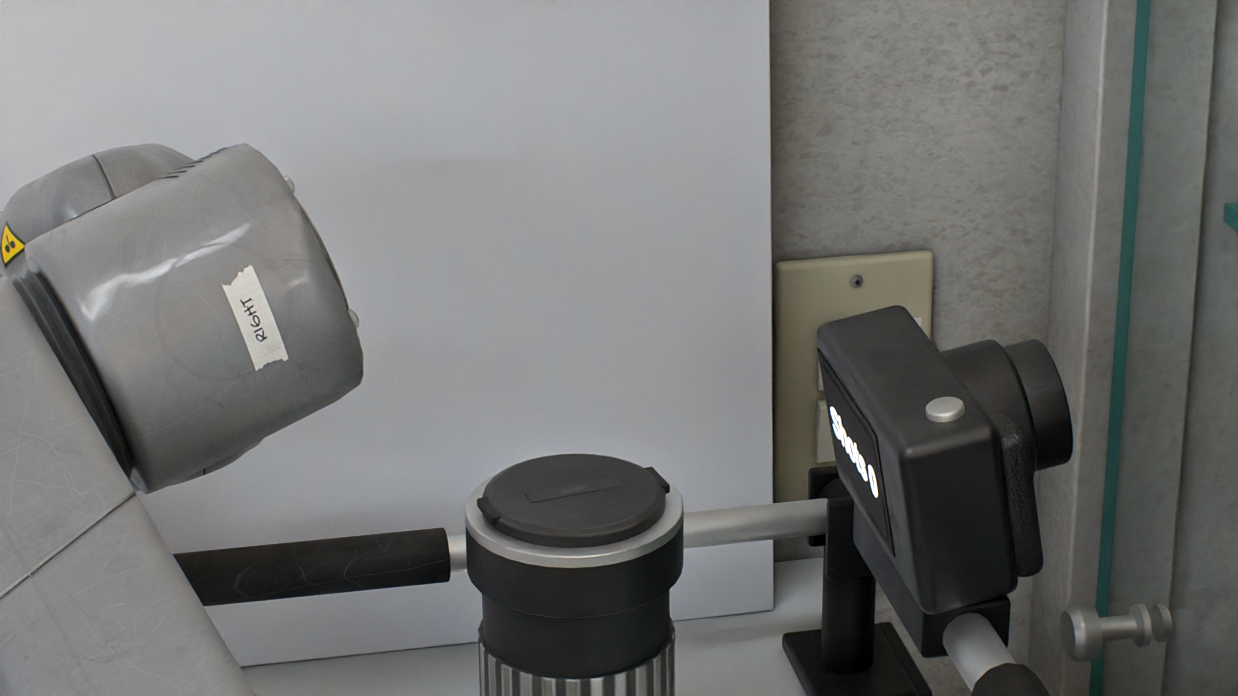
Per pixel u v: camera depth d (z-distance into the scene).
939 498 0.890
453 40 1.038
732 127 1.072
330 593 1.023
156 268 0.723
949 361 0.946
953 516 0.894
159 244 0.726
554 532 0.920
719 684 1.088
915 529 0.894
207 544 1.084
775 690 1.084
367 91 1.038
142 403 0.722
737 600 1.138
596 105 1.058
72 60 1.012
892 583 0.950
